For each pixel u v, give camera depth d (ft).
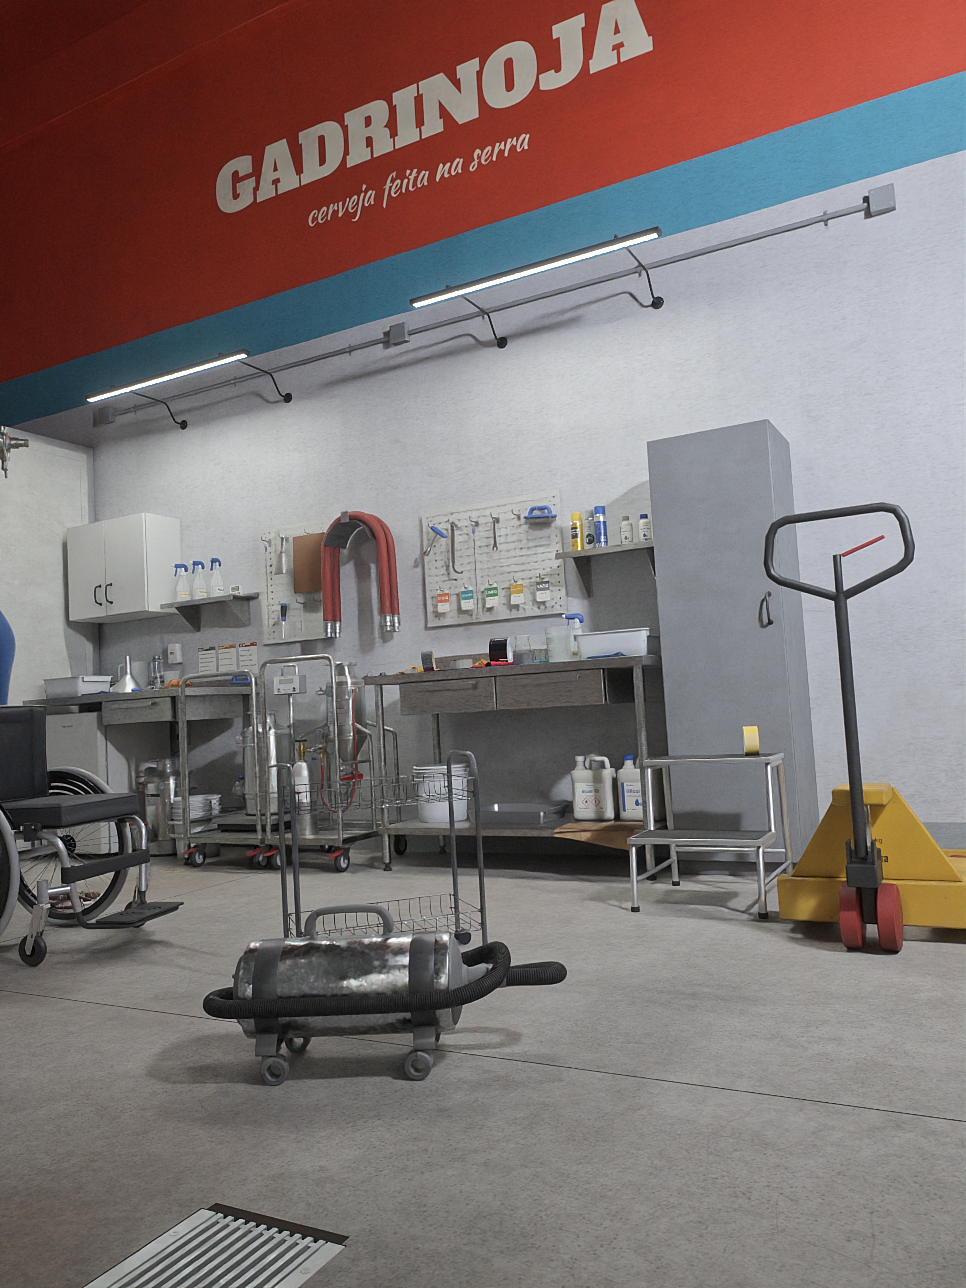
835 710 13.369
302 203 18.160
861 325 13.363
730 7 14.380
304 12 18.280
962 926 8.671
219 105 19.249
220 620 18.813
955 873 8.784
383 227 17.258
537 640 15.564
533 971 6.568
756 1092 5.766
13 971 9.751
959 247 12.809
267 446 18.383
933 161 12.992
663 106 14.830
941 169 12.942
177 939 10.774
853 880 8.474
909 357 13.059
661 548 13.099
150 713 16.846
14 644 17.885
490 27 16.334
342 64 17.811
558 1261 4.140
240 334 18.796
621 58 15.180
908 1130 5.163
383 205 17.268
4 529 18.604
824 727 13.431
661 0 14.898
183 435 19.438
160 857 17.565
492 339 16.129
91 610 19.120
